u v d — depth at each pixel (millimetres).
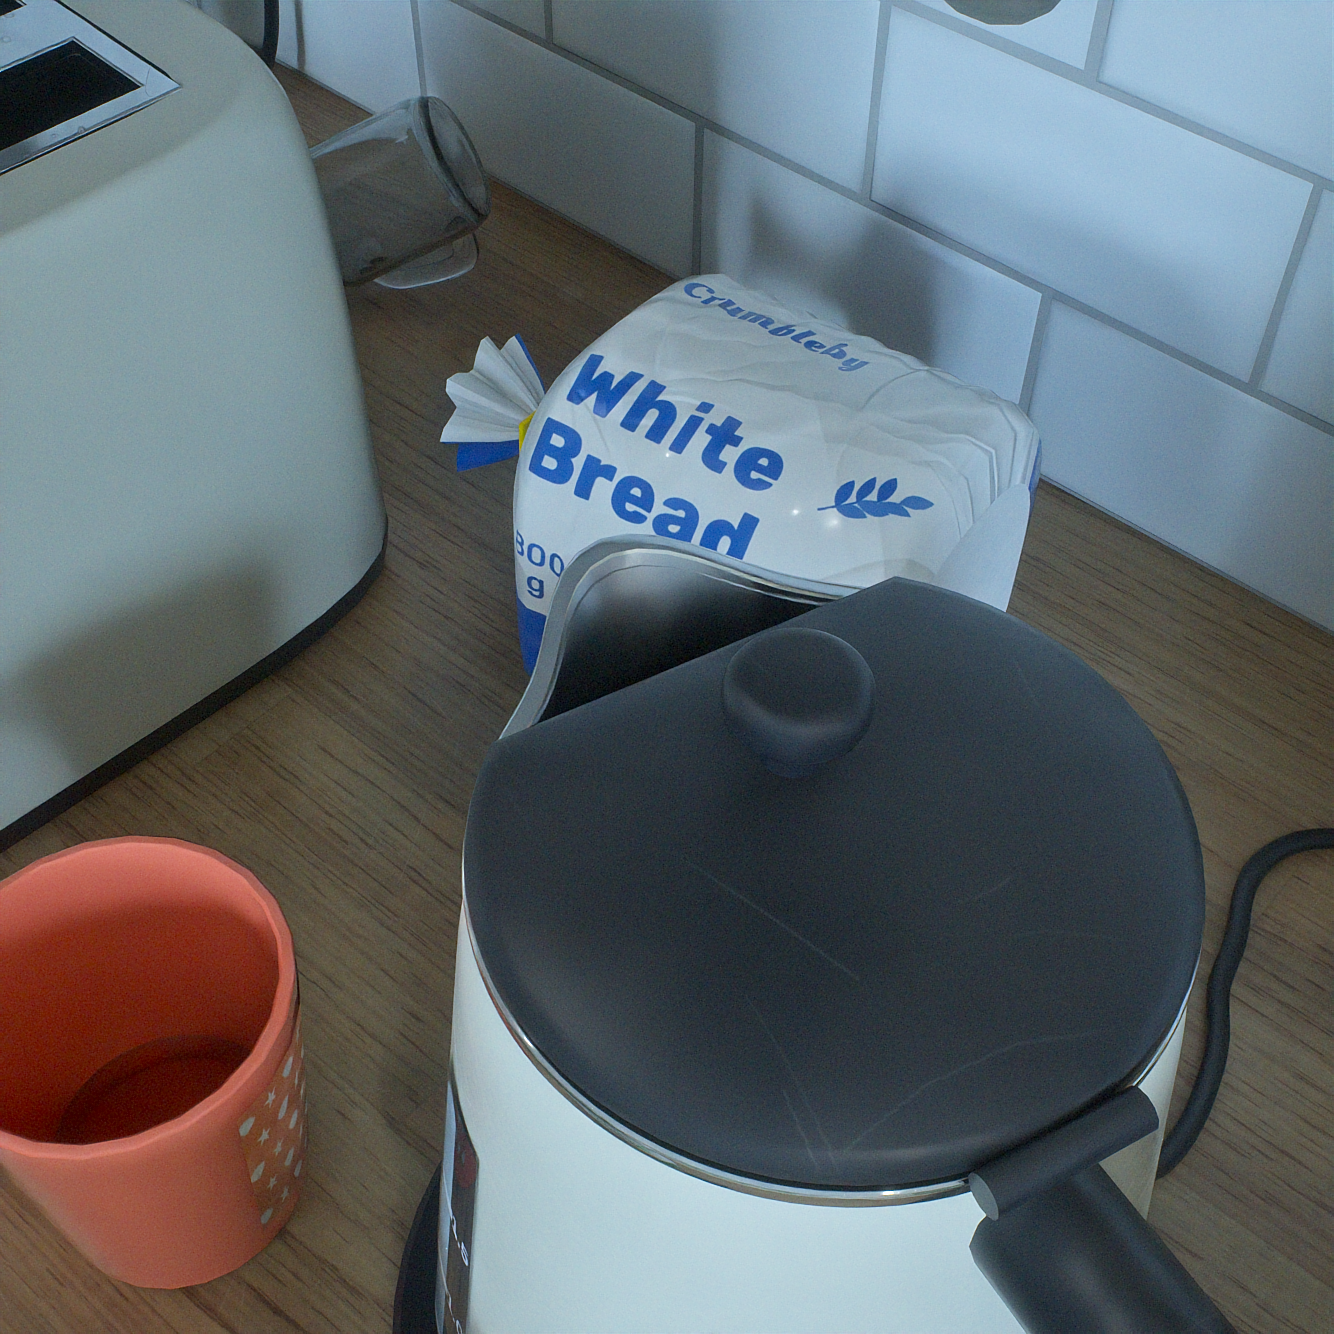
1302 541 598
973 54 574
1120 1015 270
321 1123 496
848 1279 274
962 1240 272
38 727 526
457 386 574
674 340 517
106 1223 421
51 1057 465
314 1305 463
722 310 529
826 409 498
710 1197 267
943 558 489
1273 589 618
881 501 479
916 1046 263
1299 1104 502
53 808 550
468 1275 348
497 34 722
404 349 709
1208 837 560
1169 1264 260
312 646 608
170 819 562
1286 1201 483
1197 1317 253
